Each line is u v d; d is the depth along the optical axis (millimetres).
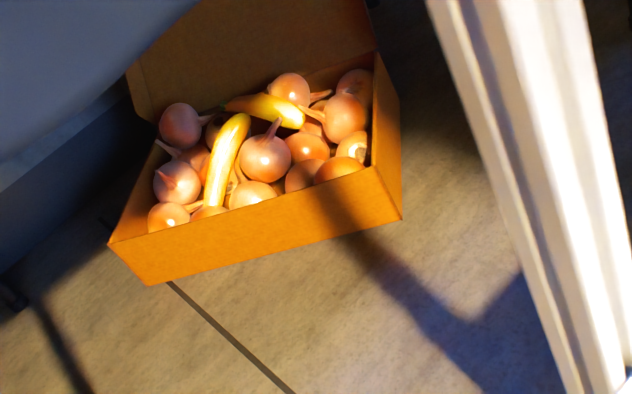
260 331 778
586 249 256
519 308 648
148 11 388
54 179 1170
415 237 784
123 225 919
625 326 304
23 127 339
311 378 694
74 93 351
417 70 1067
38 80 337
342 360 694
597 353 295
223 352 779
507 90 211
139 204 968
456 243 748
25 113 337
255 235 849
